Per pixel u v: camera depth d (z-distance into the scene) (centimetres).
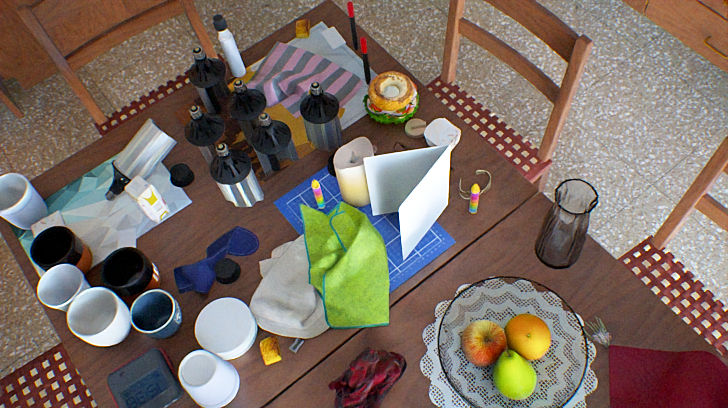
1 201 132.2
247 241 130.7
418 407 113.2
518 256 125.3
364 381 105.3
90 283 129.0
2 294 214.6
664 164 220.4
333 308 121.3
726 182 215.6
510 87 240.3
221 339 117.5
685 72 237.9
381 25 259.3
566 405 111.6
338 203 133.0
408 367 116.6
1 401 150.6
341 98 146.0
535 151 172.7
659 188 216.3
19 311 211.3
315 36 155.8
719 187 214.9
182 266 127.9
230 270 125.4
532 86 239.8
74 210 136.7
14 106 243.6
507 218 129.3
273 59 153.1
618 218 212.2
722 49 210.6
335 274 123.3
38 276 130.5
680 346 115.1
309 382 116.6
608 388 112.6
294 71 150.8
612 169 220.9
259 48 155.3
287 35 156.6
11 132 246.5
